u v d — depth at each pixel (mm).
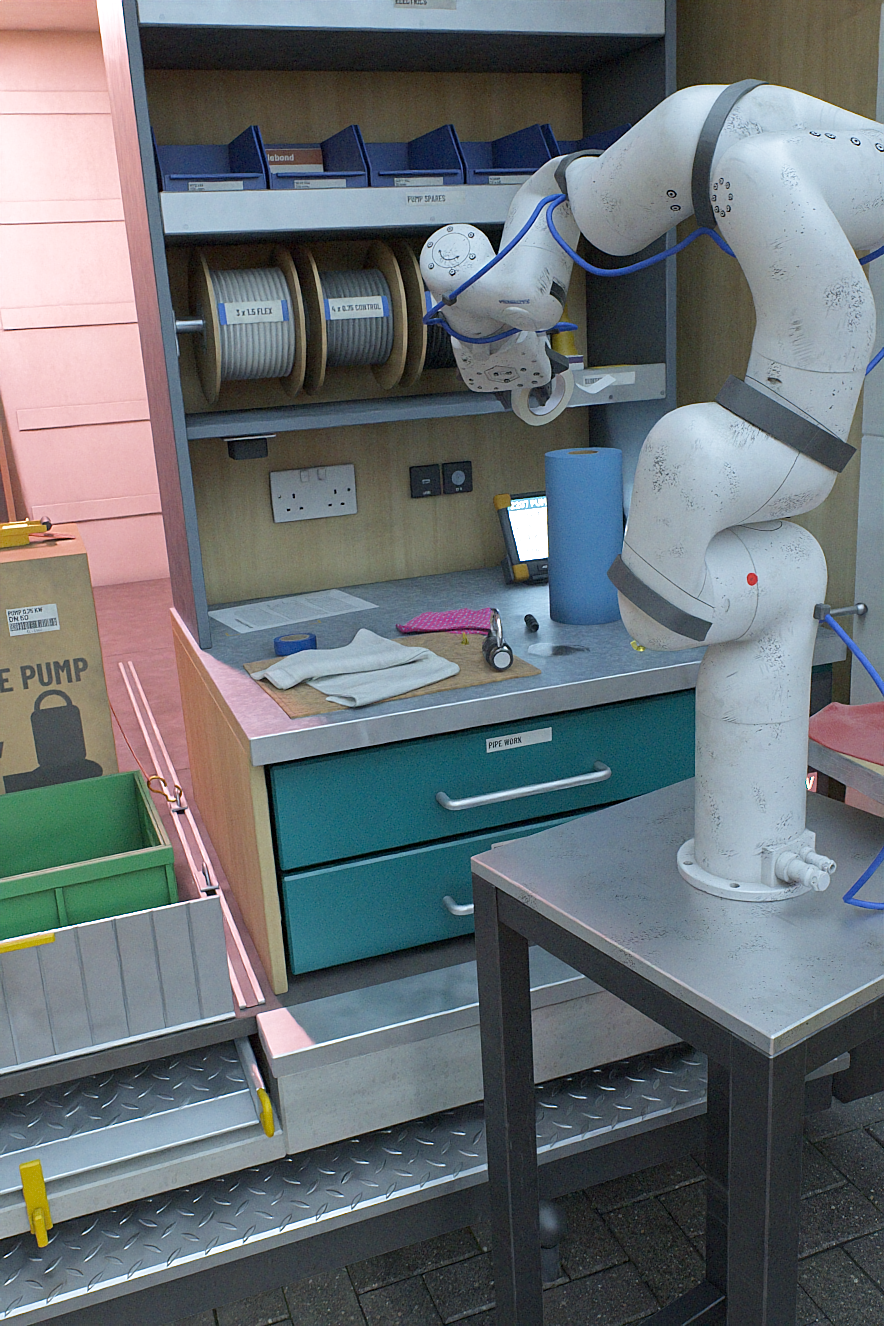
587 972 985
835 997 853
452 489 2061
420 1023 1390
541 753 1505
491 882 1081
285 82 1808
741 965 900
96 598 3660
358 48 1679
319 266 1895
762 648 957
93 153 3511
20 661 1741
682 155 892
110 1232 1320
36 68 3405
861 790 1093
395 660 1511
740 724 966
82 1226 1331
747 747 970
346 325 1743
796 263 796
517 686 1460
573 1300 1698
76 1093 1407
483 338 1230
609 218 983
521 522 1995
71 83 3445
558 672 1505
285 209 1592
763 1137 840
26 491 3686
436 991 1441
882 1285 1693
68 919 1388
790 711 963
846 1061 1553
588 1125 1447
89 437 3710
